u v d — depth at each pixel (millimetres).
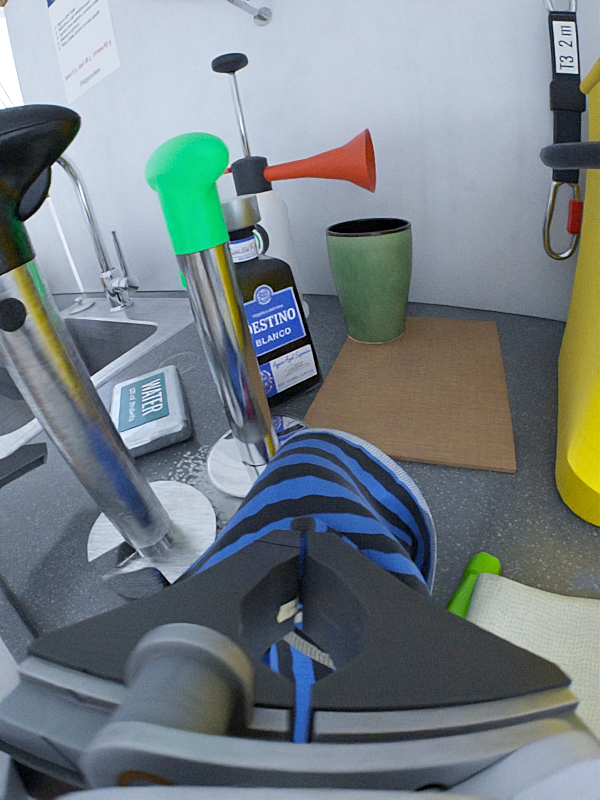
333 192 444
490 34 245
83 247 787
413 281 465
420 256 440
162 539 212
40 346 130
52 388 139
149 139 518
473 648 53
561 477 202
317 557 96
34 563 222
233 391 230
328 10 295
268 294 283
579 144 129
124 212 649
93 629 51
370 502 193
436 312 449
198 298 194
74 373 148
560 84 219
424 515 189
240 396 232
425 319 427
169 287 714
